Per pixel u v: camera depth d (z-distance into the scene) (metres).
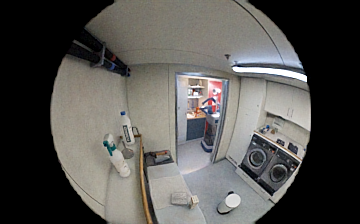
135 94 1.051
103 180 0.232
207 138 2.588
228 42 0.373
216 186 1.414
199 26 0.269
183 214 0.448
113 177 0.300
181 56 0.780
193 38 0.400
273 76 0.693
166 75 1.111
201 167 2.000
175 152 1.529
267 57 0.349
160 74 1.082
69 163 0.078
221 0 0.082
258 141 1.190
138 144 0.612
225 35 0.304
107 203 0.148
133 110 1.099
